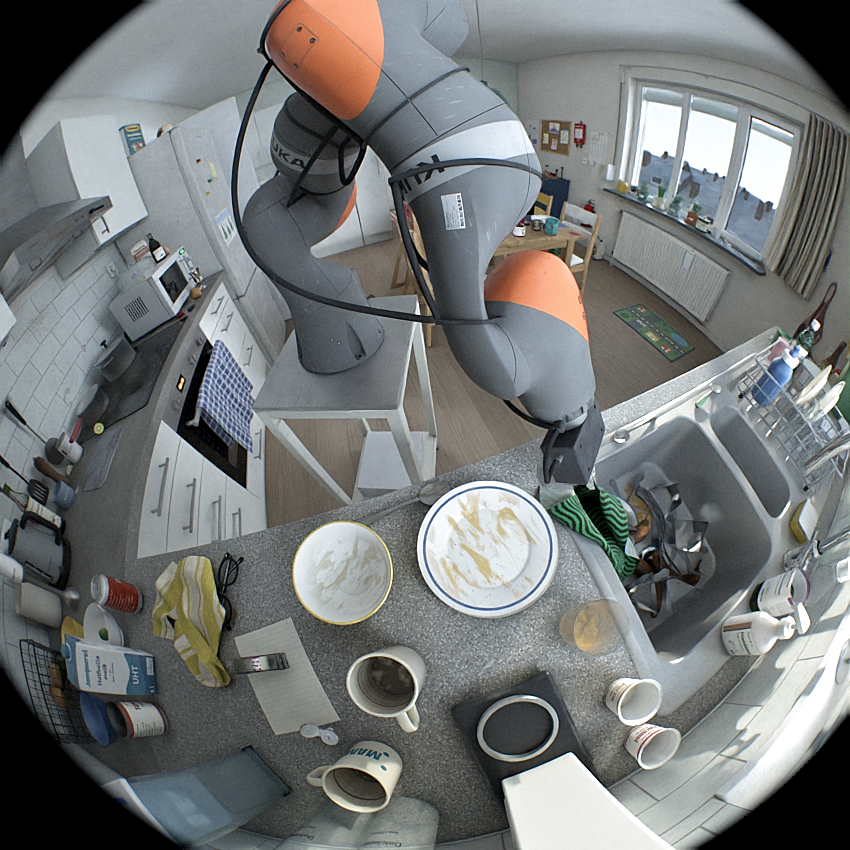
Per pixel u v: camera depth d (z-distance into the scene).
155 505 0.589
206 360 1.110
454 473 0.492
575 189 2.842
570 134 2.367
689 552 0.494
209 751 0.162
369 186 2.883
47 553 0.250
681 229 1.838
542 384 0.308
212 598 0.331
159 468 0.657
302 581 0.345
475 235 0.213
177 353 0.832
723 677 0.199
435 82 0.128
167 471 0.692
